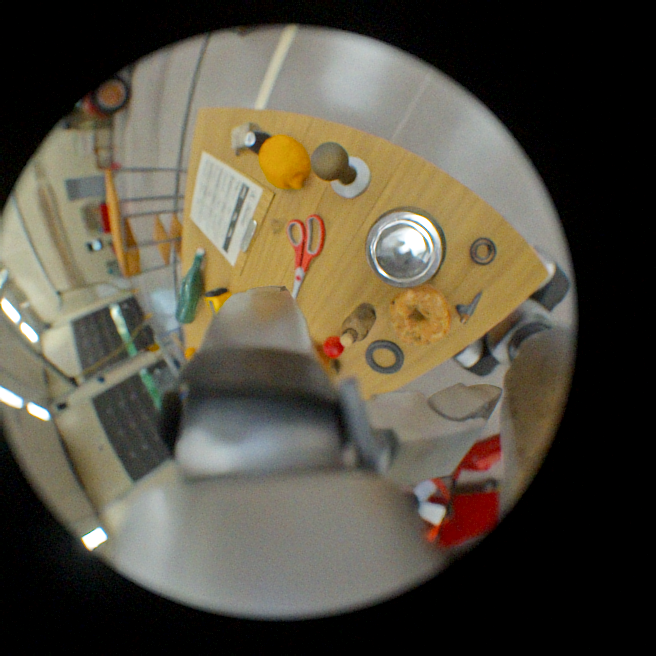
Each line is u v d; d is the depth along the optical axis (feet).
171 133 5.189
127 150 9.536
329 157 0.460
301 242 0.966
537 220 1.028
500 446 2.003
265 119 0.744
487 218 0.398
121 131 9.453
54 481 7.397
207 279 1.902
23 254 11.297
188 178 1.422
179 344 13.707
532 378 0.345
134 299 30.703
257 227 1.146
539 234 1.077
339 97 1.960
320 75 1.831
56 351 18.220
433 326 0.642
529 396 0.325
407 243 0.447
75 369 18.616
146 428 18.999
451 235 0.521
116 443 16.000
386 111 1.713
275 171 0.684
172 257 9.517
